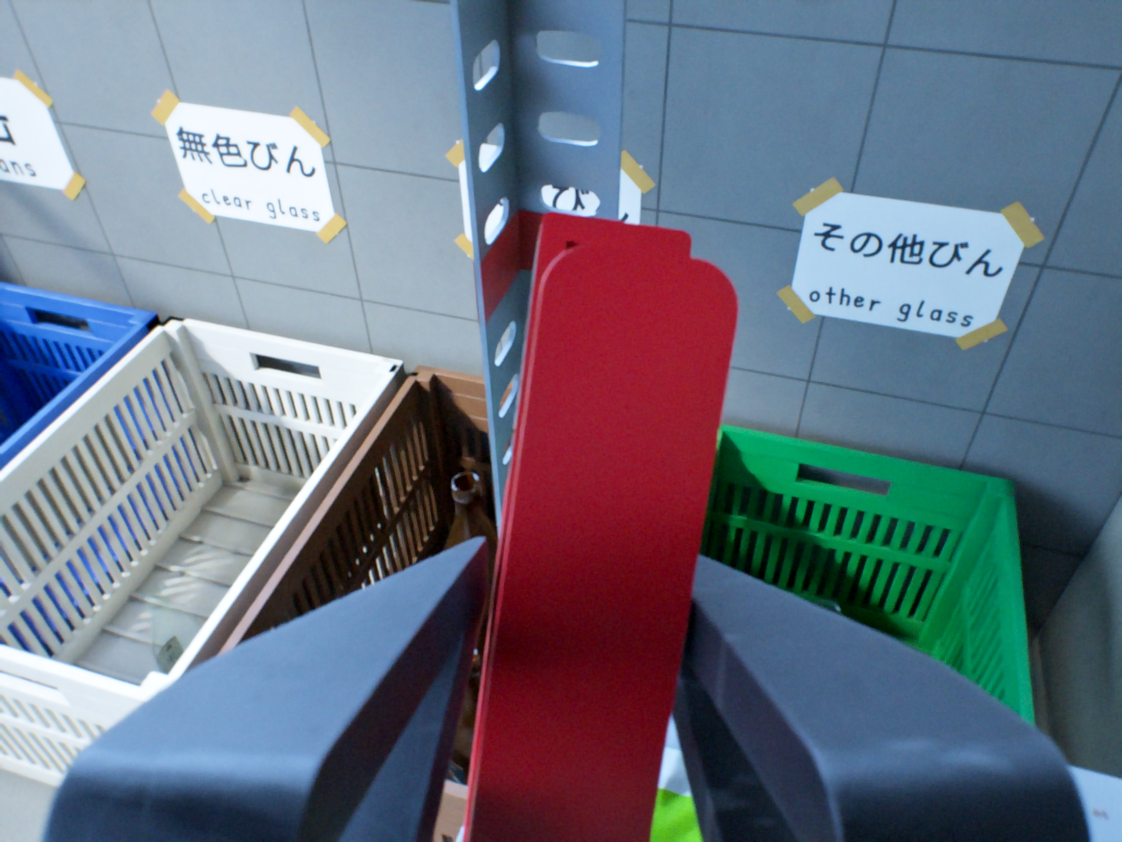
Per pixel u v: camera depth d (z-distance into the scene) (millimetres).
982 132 843
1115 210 853
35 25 1083
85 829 67
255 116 1073
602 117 227
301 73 1017
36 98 1156
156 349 1284
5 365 1494
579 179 240
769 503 1190
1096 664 1040
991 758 70
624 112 934
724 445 1144
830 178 915
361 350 1283
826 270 983
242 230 1200
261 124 1078
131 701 862
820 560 1233
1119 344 940
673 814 325
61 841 67
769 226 969
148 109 1115
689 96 903
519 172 244
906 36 809
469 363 1236
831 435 1131
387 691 89
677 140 937
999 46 792
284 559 978
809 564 1297
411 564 1328
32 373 1505
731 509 1221
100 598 1276
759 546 1251
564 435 104
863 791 68
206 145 1124
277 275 1235
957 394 1037
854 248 956
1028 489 1095
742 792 108
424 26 938
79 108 1147
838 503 1151
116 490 1265
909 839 67
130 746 72
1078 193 853
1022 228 889
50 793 1121
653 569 107
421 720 116
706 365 103
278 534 1004
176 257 1271
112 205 1241
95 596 1265
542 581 107
